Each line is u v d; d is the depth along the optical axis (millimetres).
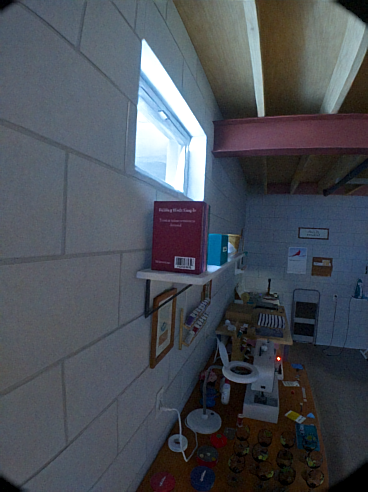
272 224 4112
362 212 3640
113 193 607
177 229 728
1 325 350
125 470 720
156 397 927
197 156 1454
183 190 1427
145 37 694
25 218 384
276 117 1425
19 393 377
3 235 349
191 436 1078
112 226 611
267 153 1525
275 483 808
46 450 424
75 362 507
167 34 839
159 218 747
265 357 1296
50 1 365
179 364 1190
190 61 1096
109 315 619
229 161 2280
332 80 1230
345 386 2652
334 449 1726
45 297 429
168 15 834
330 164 2820
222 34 1034
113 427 652
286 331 2059
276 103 1608
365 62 1065
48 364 438
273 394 1283
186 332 1270
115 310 643
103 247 581
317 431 1085
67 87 440
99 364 587
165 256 743
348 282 3727
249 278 4254
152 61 795
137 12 637
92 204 536
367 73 1149
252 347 2594
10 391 362
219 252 945
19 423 372
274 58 1163
